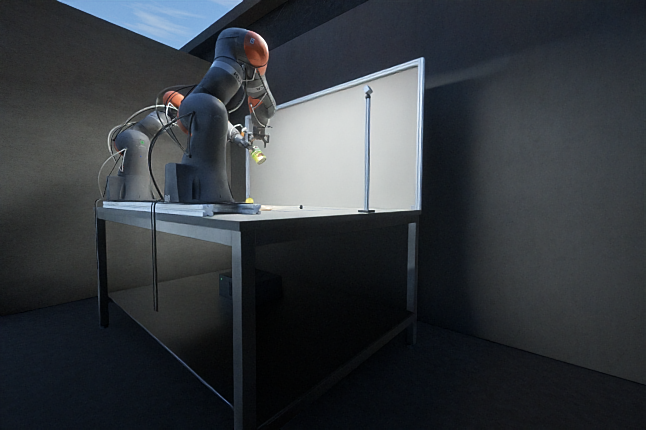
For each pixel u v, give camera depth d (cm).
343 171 214.9
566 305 161.9
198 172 108.3
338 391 138.0
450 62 196.5
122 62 277.9
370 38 235.4
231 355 126.0
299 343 136.8
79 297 259.1
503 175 179.0
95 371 153.2
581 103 154.7
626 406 129.3
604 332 152.4
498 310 183.6
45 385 141.6
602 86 149.3
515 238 176.2
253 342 83.7
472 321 193.8
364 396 134.6
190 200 105.6
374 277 241.6
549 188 164.8
